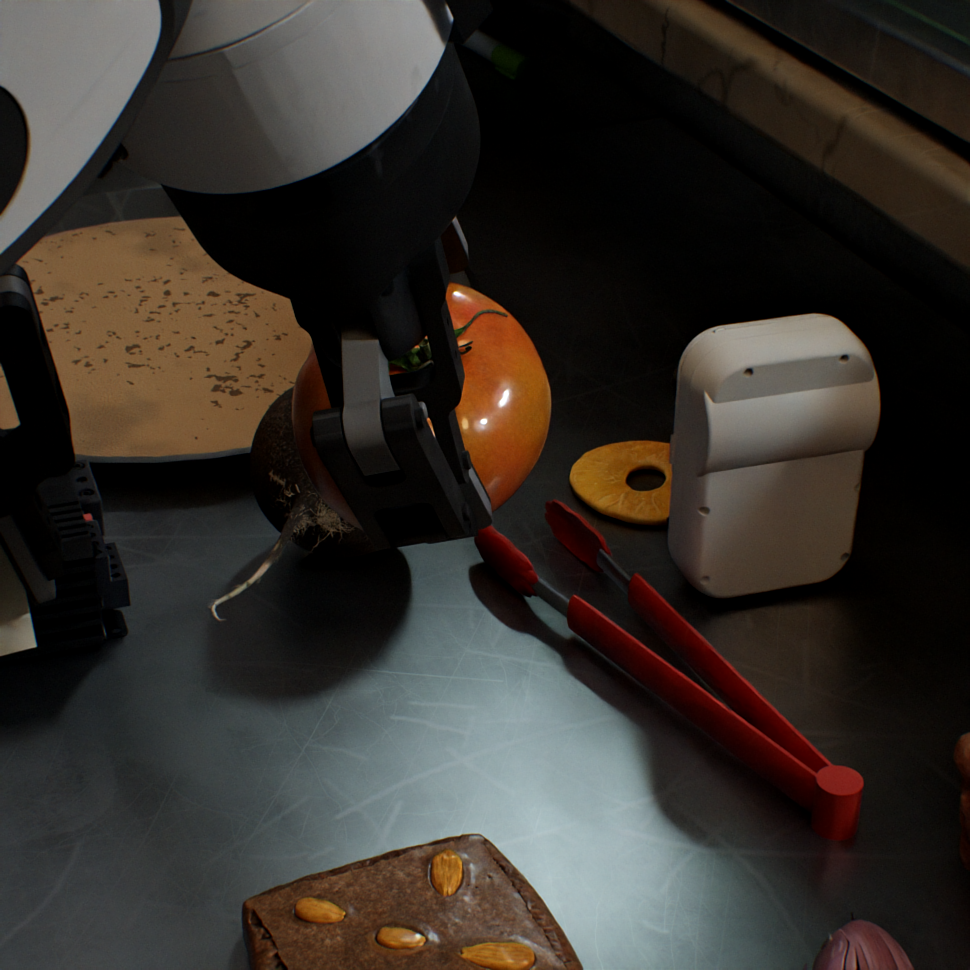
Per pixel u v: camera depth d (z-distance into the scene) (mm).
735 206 1276
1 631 621
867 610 887
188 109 386
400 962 676
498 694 832
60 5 305
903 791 781
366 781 783
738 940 710
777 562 885
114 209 1241
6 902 723
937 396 1059
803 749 773
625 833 758
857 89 939
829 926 716
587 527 906
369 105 402
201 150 399
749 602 892
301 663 850
